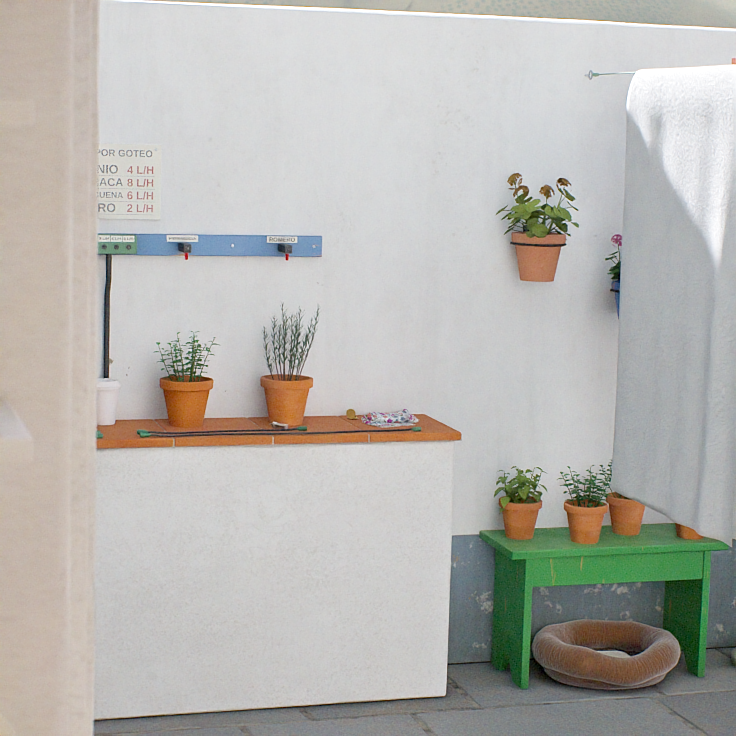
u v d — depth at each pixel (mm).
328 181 5256
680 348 4778
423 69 5292
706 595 5487
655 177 4917
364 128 5263
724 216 4535
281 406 5131
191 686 5011
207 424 5128
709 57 5557
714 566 5810
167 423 5125
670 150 4830
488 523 5553
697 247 4682
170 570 4948
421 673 5211
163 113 5089
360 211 5297
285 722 4996
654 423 4938
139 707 4975
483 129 5374
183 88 5096
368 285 5334
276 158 5201
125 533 4896
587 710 5169
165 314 5168
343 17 5201
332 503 5059
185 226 5151
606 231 5534
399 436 5069
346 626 5123
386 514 5112
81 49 1763
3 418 1552
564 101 5437
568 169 5470
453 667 5541
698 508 4664
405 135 5304
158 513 4915
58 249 1671
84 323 1800
